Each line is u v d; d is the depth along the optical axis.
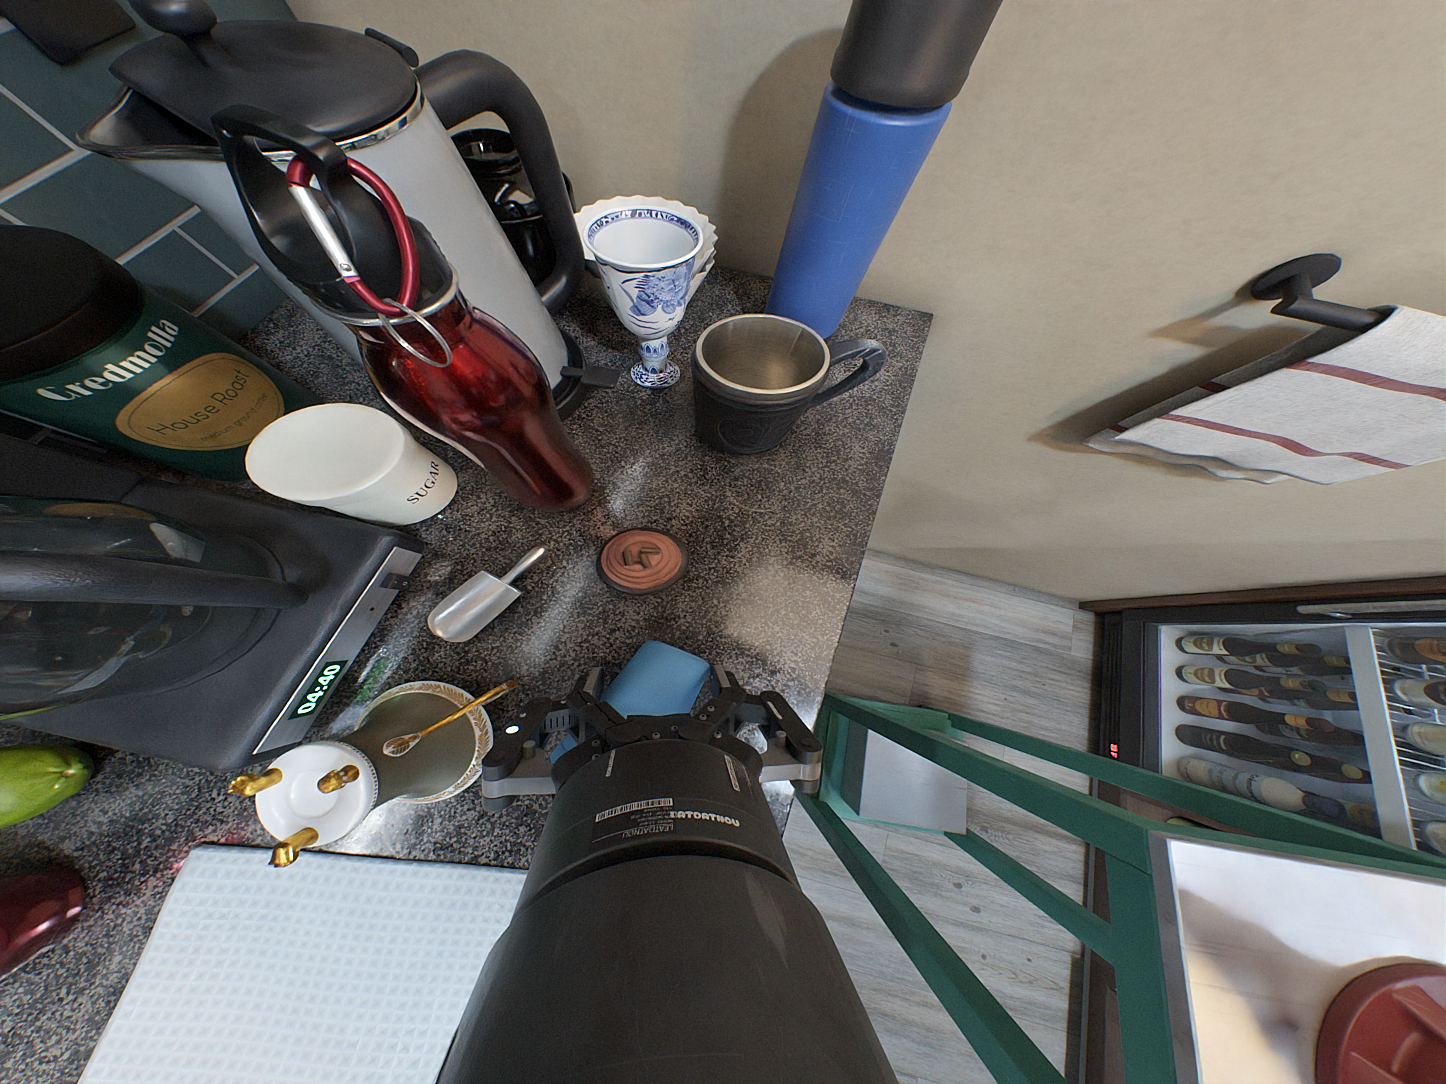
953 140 0.302
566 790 0.128
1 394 0.208
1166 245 0.332
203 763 0.221
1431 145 0.249
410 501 0.294
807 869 0.988
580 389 0.357
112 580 0.142
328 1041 0.212
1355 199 0.280
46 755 0.229
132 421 0.245
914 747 0.612
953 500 0.842
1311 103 0.246
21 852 0.237
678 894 0.079
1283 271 0.324
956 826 0.825
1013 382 0.507
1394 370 0.327
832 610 0.314
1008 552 1.036
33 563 0.129
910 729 0.634
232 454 0.295
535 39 0.306
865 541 0.337
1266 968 0.275
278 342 0.380
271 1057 0.209
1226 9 0.222
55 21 0.238
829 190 0.265
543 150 0.248
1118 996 0.304
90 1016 0.214
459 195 0.206
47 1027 0.212
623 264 0.241
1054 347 0.446
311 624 0.249
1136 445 0.523
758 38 0.277
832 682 1.150
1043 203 0.325
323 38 0.170
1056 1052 0.891
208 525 0.269
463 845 0.249
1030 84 0.266
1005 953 0.949
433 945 0.228
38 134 0.250
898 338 0.423
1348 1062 0.252
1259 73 0.240
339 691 0.276
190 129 0.192
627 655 0.294
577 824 0.106
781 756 0.171
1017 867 0.744
